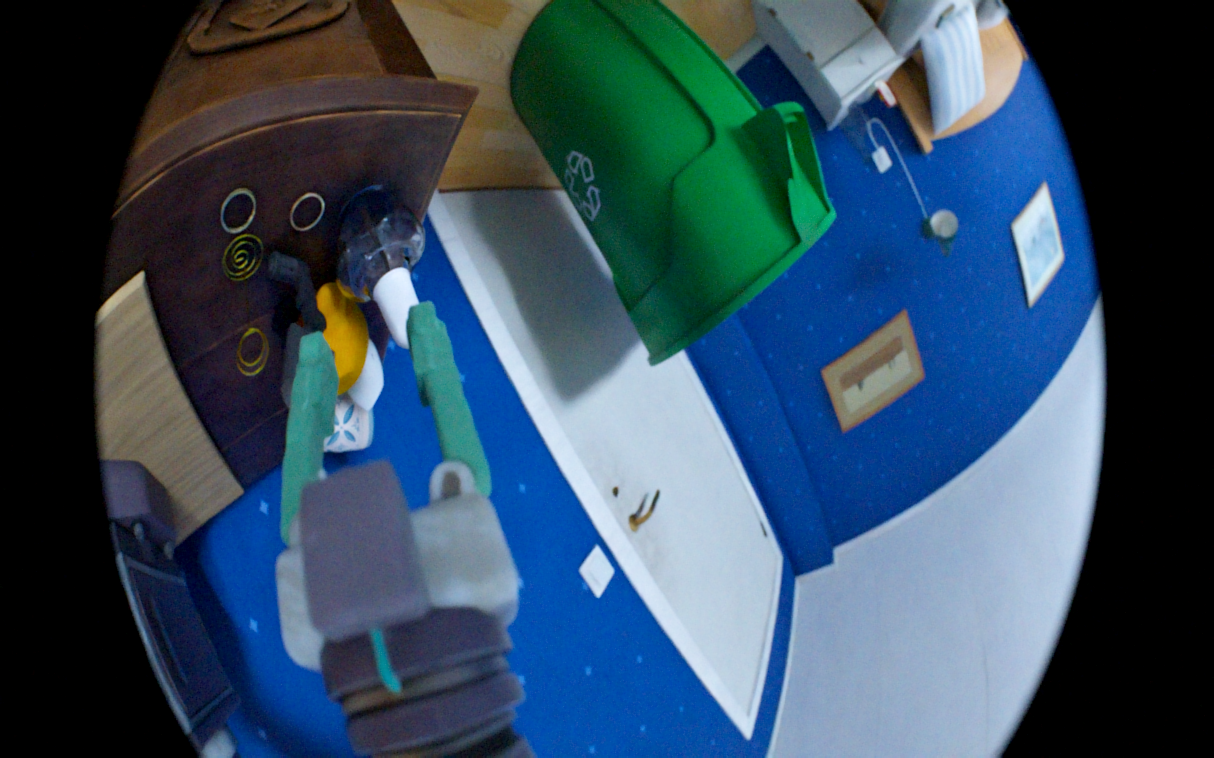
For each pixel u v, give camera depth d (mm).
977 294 776
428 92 173
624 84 540
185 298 73
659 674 760
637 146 565
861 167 1034
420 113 177
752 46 1091
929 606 774
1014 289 559
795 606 1553
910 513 1266
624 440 1063
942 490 1100
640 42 513
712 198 521
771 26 847
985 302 744
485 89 687
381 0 189
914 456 1213
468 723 52
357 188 183
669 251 601
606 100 563
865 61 611
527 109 716
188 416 105
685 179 530
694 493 1233
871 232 1107
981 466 884
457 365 738
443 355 149
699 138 522
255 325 166
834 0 571
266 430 262
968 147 568
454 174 887
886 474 1344
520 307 964
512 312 933
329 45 123
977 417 889
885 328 1177
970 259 763
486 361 803
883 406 1262
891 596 1046
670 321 646
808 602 1534
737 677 974
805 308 1417
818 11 638
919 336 1076
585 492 848
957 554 778
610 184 629
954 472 1039
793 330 1484
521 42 619
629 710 648
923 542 1063
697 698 804
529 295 1012
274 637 238
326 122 119
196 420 118
